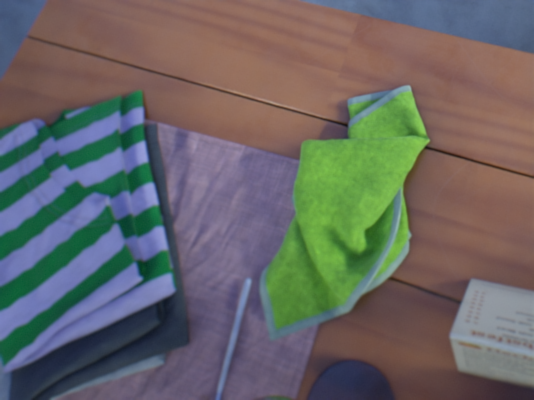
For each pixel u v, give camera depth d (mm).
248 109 656
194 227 608
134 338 549
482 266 557
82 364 537
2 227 608
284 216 601
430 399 518
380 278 558
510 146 599
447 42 656
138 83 688
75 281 577
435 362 530
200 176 630
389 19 1532
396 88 642
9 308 570
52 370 538
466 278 554
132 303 560
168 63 694
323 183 581
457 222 576
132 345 549
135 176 622
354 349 543
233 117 654
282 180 616
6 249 598
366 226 560
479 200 582
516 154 595
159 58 698
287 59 675
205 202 617
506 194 581
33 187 626
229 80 674
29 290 580
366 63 659
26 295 577
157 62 696
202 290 582
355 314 555
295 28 690
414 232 578
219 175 627
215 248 597
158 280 567
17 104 699
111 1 742
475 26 1490
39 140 665
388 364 534
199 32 705
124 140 643
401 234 566
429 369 528
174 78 686
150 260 581
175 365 557
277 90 660
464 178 593
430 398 519
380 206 567
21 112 694
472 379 520
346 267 555
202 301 577
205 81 677
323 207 573
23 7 1711
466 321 435
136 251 583
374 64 657
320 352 546
